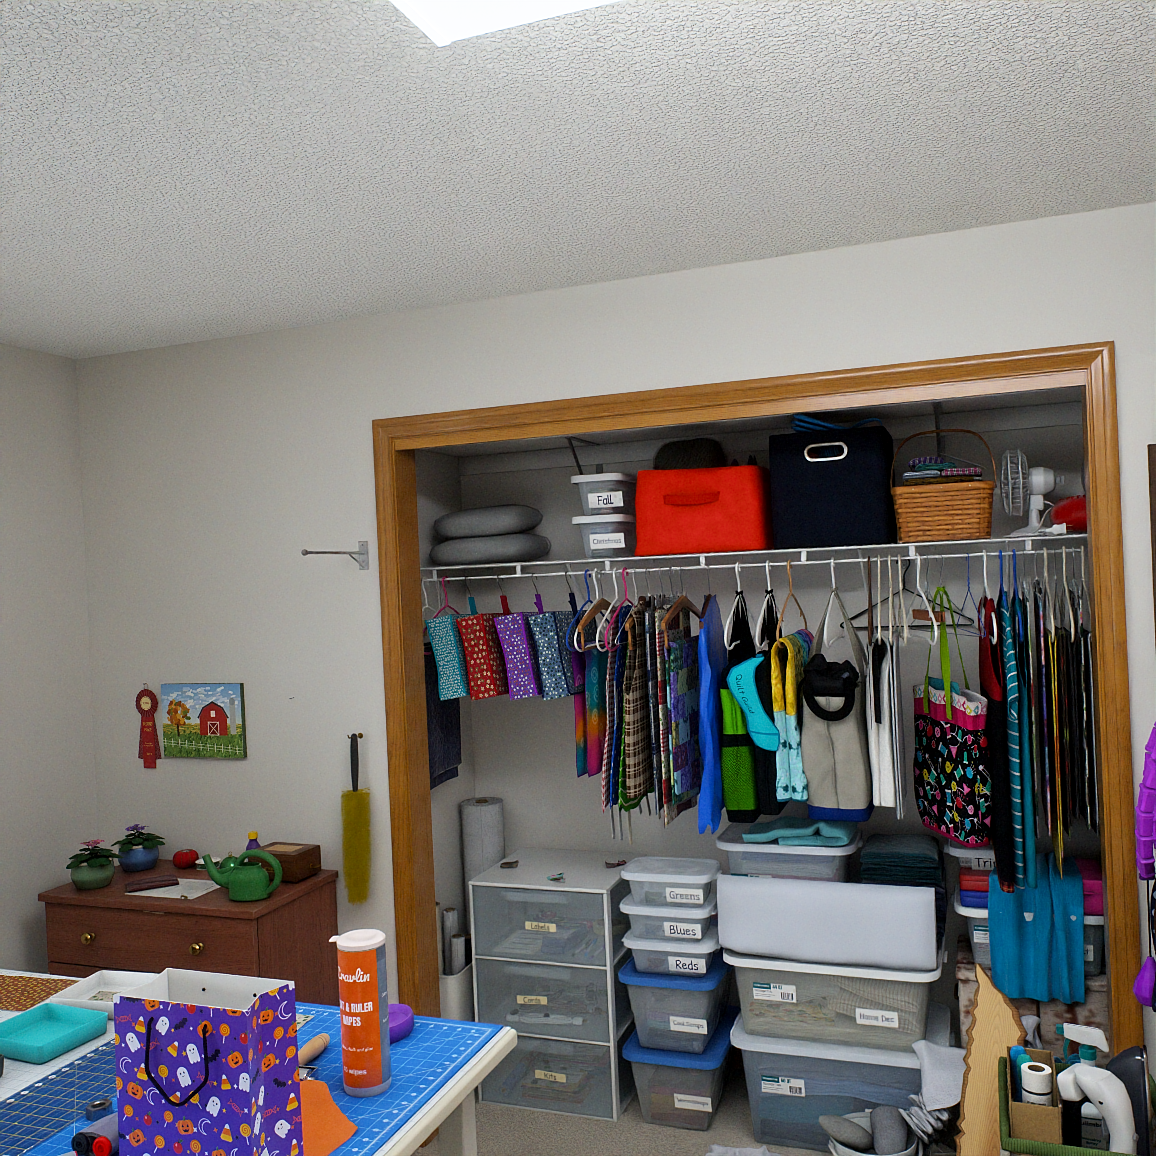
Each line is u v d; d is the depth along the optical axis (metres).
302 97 1.723
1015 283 2.538
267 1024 1.323
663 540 3.218
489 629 3.252
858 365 2.668
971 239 2.570
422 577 3.576
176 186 2.076
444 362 3.067
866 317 2.659
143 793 3.479
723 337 2.785
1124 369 2.462
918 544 2.940
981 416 3.235
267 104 1.742
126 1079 1.331
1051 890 2.861
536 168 2.067
